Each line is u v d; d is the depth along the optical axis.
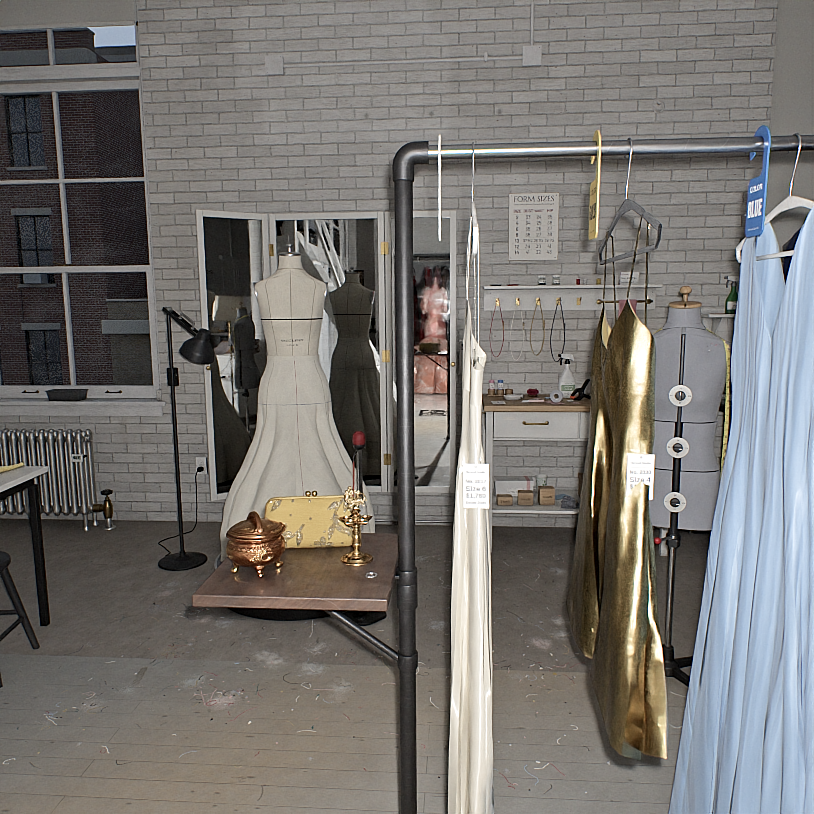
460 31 4.052
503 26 4.030
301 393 3.305
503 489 4.242
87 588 3.537
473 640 1.124
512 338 4.293
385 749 2.229
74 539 4.294
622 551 1.108
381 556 1.343
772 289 1.261
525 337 4.286
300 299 3.252
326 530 1.371
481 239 4.219
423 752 2.213
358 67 4.125
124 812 1.960
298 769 2.136
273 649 2.889
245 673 2.701
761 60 3.951
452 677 1.165
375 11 4.072
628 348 1.110
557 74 4.046
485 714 1.173
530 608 3.259
